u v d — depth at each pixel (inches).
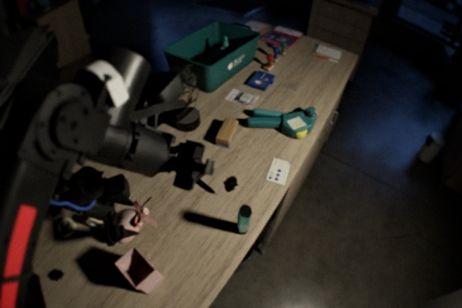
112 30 142.11
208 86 37.41
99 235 23.90
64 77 84.50
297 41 51.57
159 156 11.45
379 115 93.82
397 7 123.63
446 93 110.93
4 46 40.50
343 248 60.18
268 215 26.30
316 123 35.24
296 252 59.90
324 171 75.85
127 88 8.99
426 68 125.65
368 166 77.31
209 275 22.13
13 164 5.17
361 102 98.42
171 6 166.36
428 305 43.02
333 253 59.43
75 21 91.55
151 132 11.32
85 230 24.09
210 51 46.92
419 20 199.22
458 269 52.24
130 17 155.52
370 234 62.35
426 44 123.60
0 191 4.93
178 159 11.73
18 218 5.34
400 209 66.95
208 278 21.94
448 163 67.95
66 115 6.07
